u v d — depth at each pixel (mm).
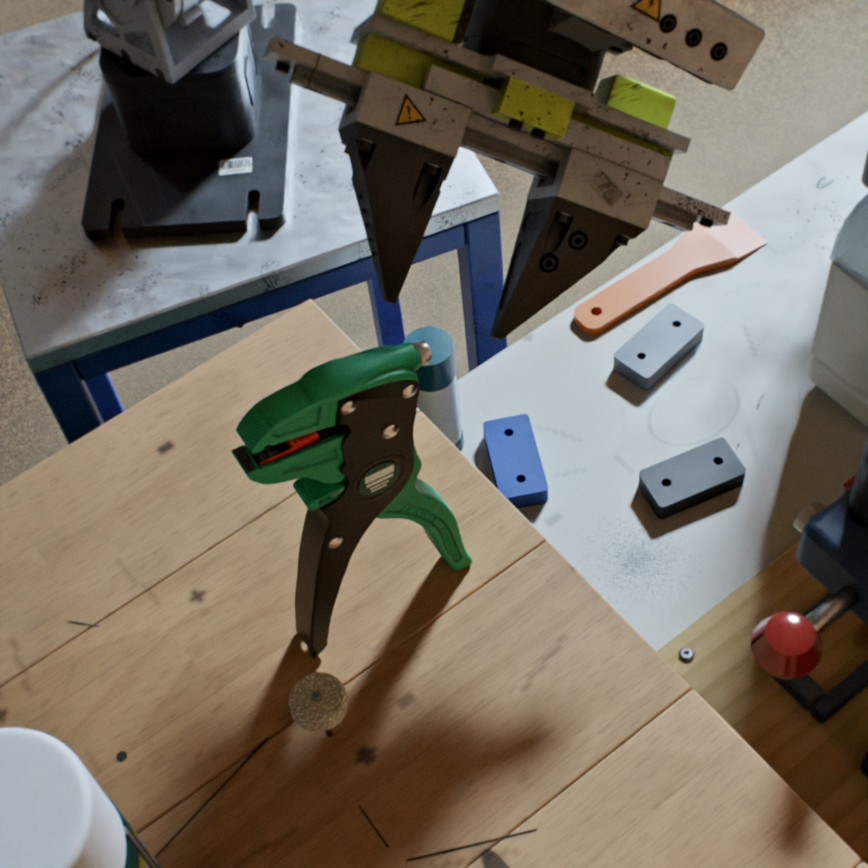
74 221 892
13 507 707
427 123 546
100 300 853
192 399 739
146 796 616
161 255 871
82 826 415
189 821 608
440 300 1955
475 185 889
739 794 601
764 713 768
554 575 667
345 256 872
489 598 662
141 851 471
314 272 872
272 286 867
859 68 2172
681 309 931
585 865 587
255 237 875
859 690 765
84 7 847
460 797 607
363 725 629
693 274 965
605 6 493
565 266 581
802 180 1010
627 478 874
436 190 557
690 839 591
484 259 927
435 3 537
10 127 946
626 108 593
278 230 877
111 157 909
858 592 638
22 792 422
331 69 543
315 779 616
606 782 607
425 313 1943
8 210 901
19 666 656
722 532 848
